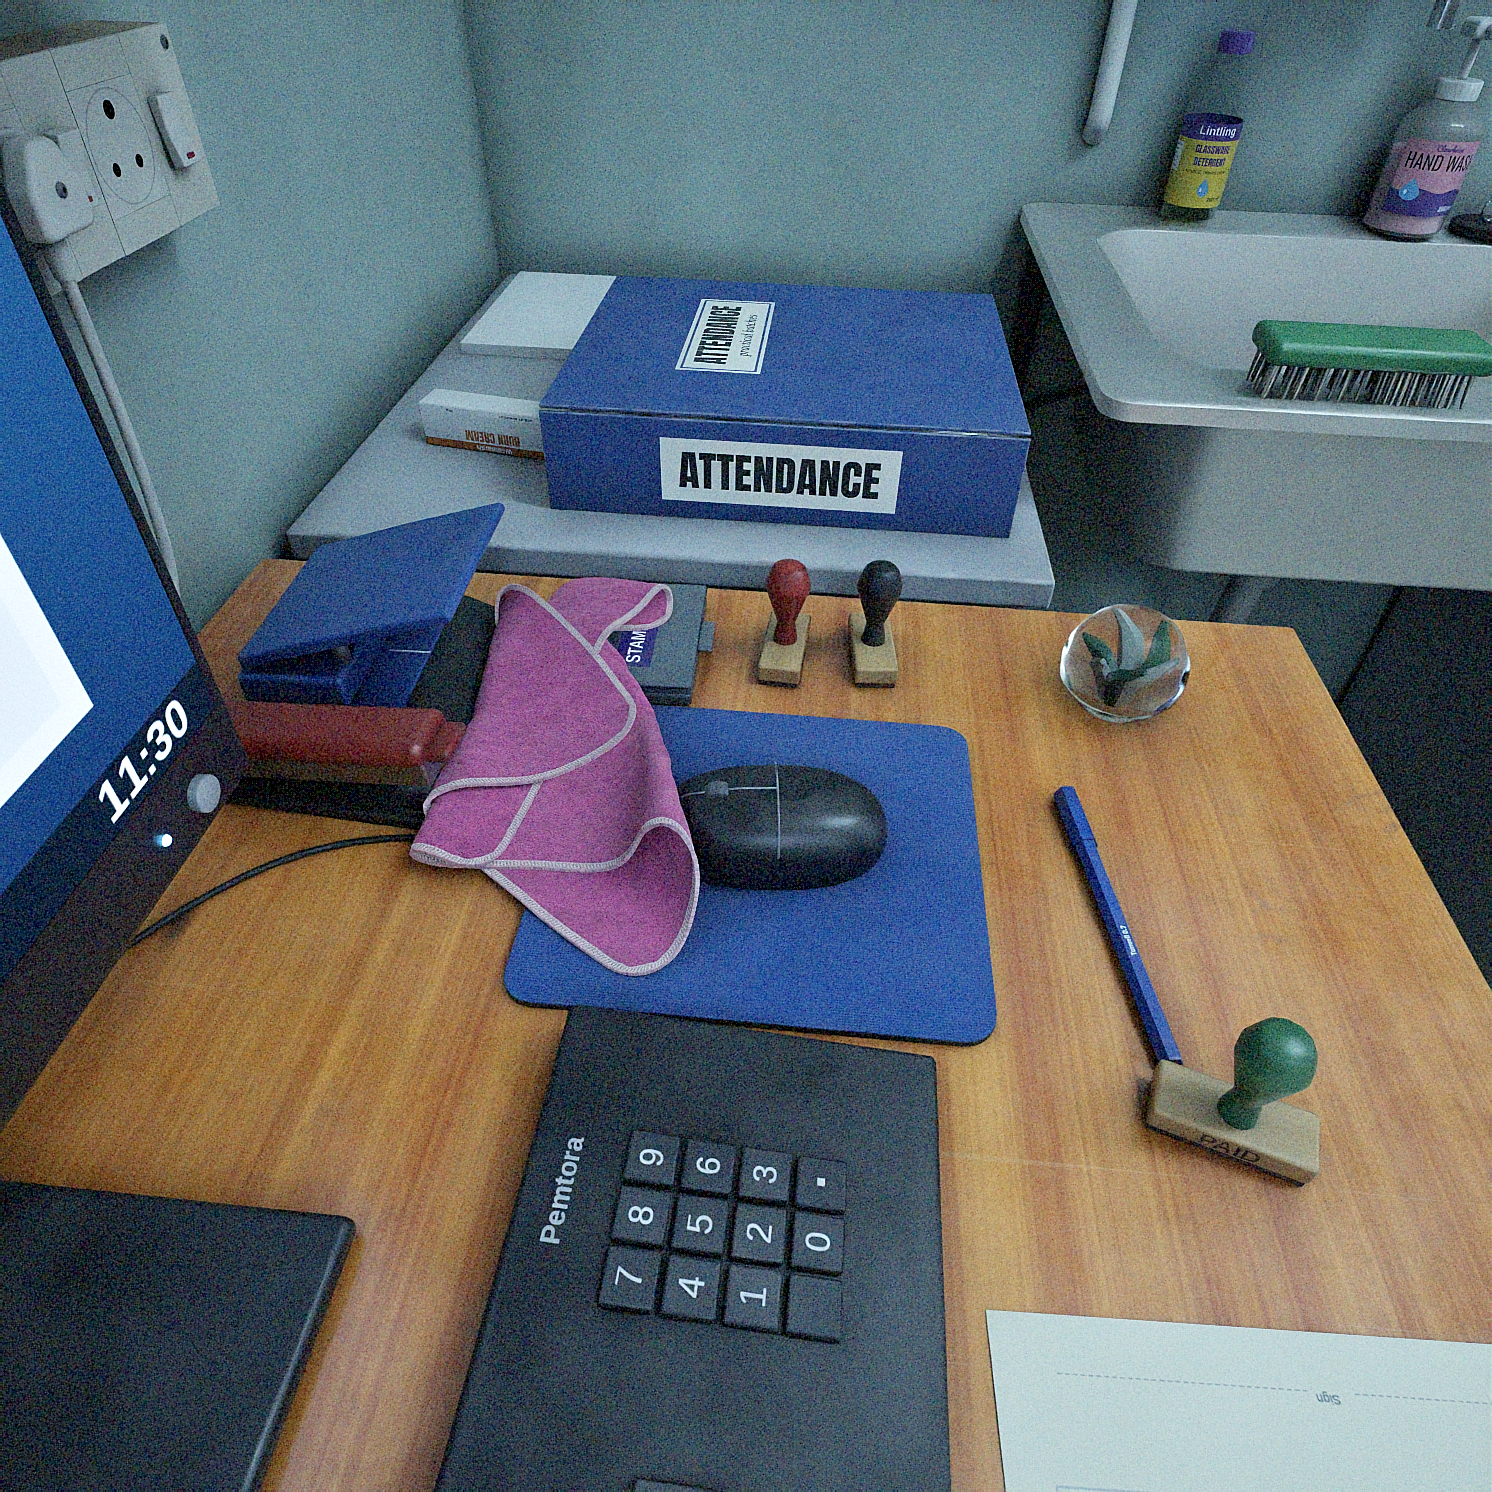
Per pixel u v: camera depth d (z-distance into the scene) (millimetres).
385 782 465
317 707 465
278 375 678
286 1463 286
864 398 671
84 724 294
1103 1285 327
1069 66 934
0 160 381
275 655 492
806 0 919
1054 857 466
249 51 618
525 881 442
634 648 557
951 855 460
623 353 722
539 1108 368
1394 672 1247
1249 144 962
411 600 488
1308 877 460
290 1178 347
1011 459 646
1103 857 467
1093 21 910
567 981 405
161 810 334
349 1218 328
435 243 924
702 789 442
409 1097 371
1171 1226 341
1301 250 959
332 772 466
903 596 661
